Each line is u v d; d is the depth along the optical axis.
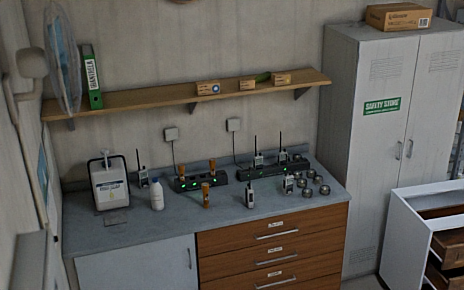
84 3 2.553
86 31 2.617
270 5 2.880
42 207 2.070
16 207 1.529
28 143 1.968
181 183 2.931
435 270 2.772
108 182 2.698
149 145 3.026
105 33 2.652
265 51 2.998
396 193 3.064
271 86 2.830
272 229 2.819
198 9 2.756
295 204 2.821
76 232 2.612
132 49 2.736
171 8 2.706
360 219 3.264
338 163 3.140
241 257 2.837
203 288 2.849
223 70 2.965
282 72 3.059
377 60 2.752
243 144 3.240
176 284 2.771
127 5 2.625
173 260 2.689
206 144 3.151
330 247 3.035
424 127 3.087
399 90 2.897
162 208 2.791
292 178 2.874
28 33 2.530
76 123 2.819
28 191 1.791
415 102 2.976
